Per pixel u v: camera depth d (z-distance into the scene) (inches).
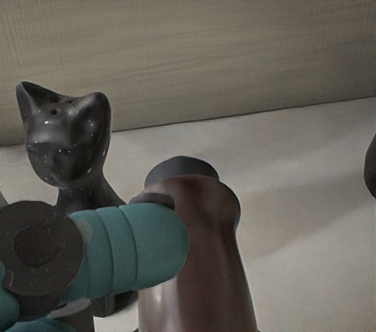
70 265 4.50
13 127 15.68
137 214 4.82
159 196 5.00
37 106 10.44
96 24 13.82
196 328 6.32
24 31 13.83
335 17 14.11
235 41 14.37
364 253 13.25
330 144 15.12
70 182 10.57
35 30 13.83
